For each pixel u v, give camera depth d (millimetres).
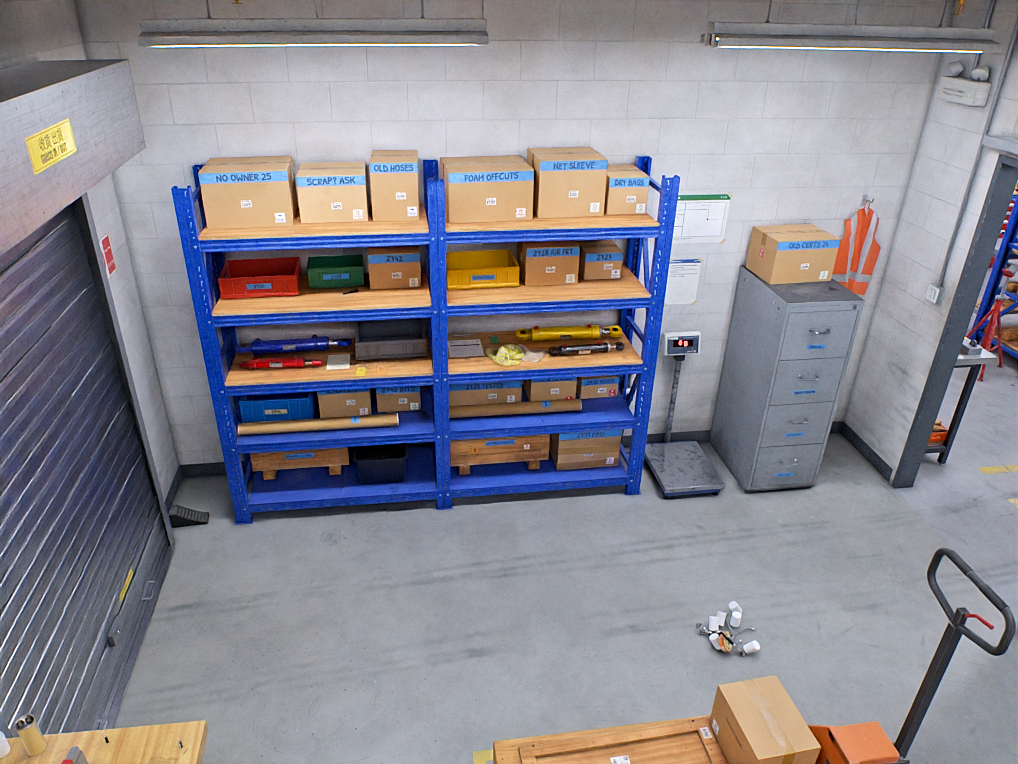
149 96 3699
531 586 3984
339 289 4059
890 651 3612
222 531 4337
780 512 4561
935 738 3188
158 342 4330
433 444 4855
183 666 3482
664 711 3307
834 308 4132
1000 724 3248
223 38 2556
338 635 3667
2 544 2525
